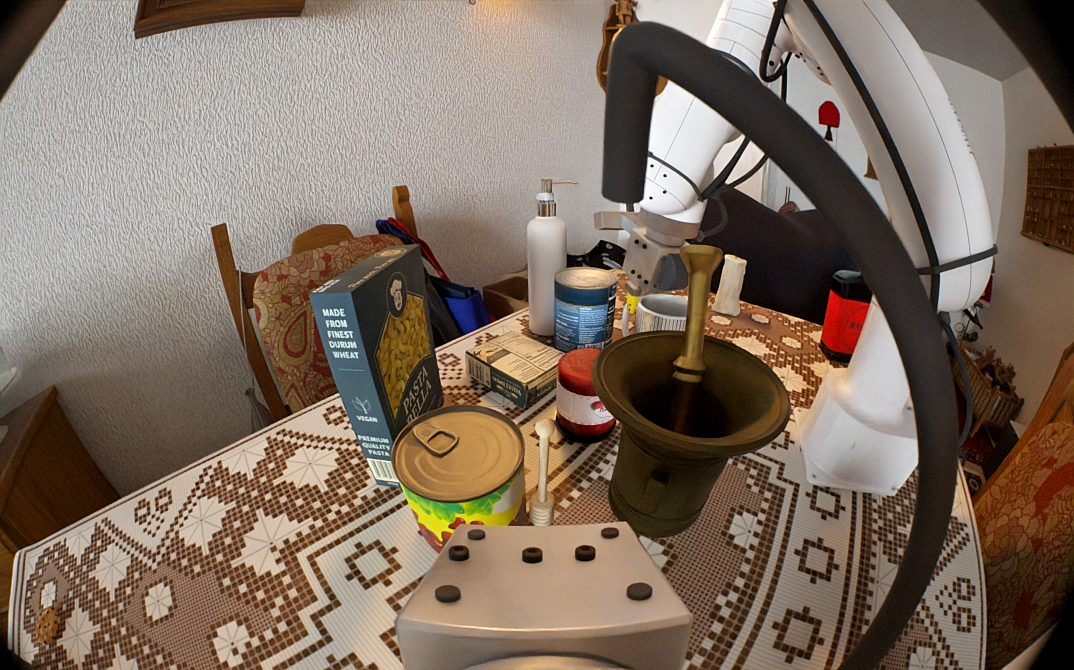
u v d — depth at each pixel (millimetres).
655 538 228
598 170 1530
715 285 857
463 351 505
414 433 227
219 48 372
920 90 69
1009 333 661
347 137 701
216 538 193
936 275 99
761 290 768
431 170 915
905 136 91
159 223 427
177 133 390
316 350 619
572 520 252
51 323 238
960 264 83
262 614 146
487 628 51
